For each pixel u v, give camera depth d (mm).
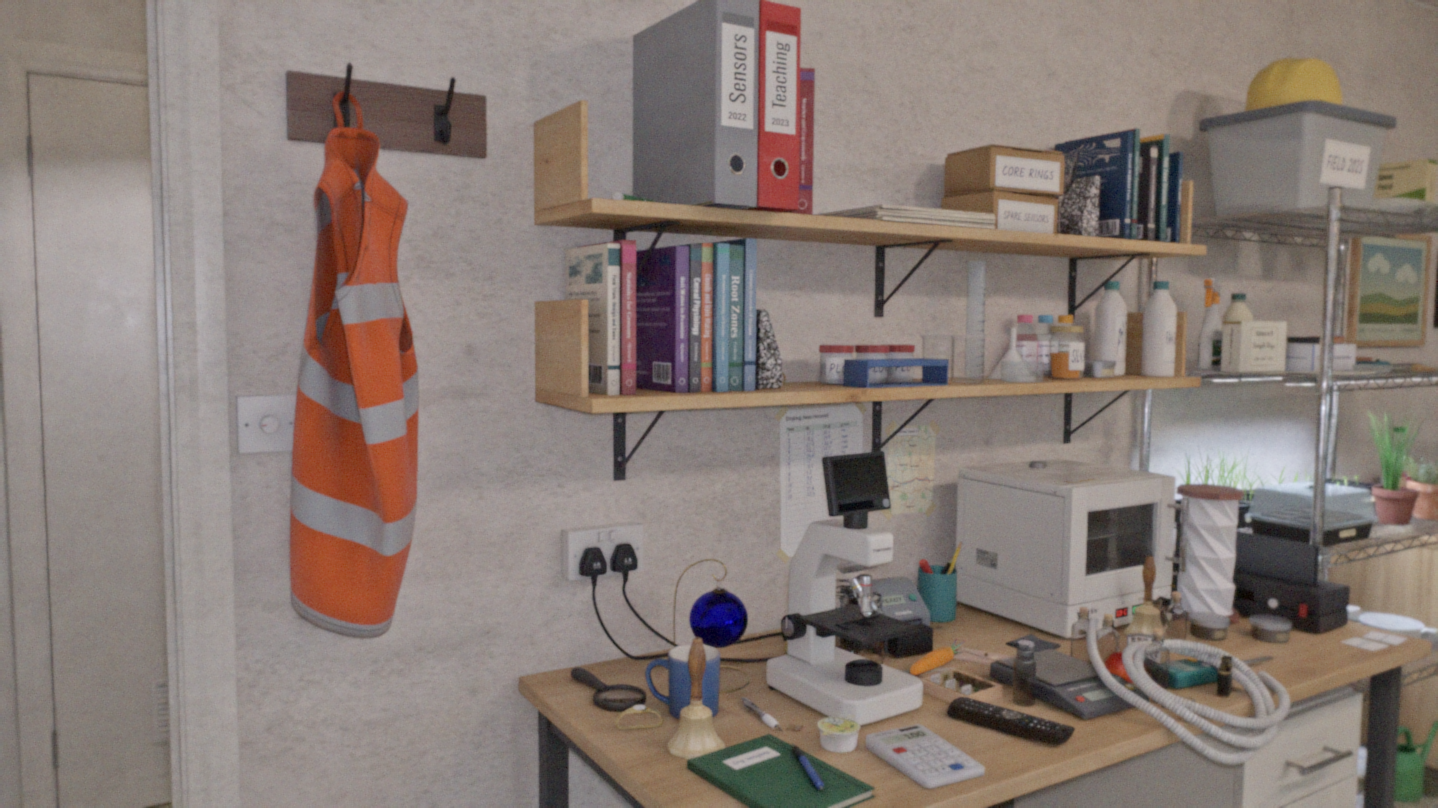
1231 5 2647
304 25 1481
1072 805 2096
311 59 1489
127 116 2621
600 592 1798
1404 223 2502
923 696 1628
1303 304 2923
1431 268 3307
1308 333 2948
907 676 1592
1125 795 1984
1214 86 2633
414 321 1594
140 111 2636
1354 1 2955
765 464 1967
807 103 1677
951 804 1278
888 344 2018
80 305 2596
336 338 1472
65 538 2613
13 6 2480
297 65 1480
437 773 1664
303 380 1419
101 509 2651
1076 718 1542
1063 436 2415
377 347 1411
